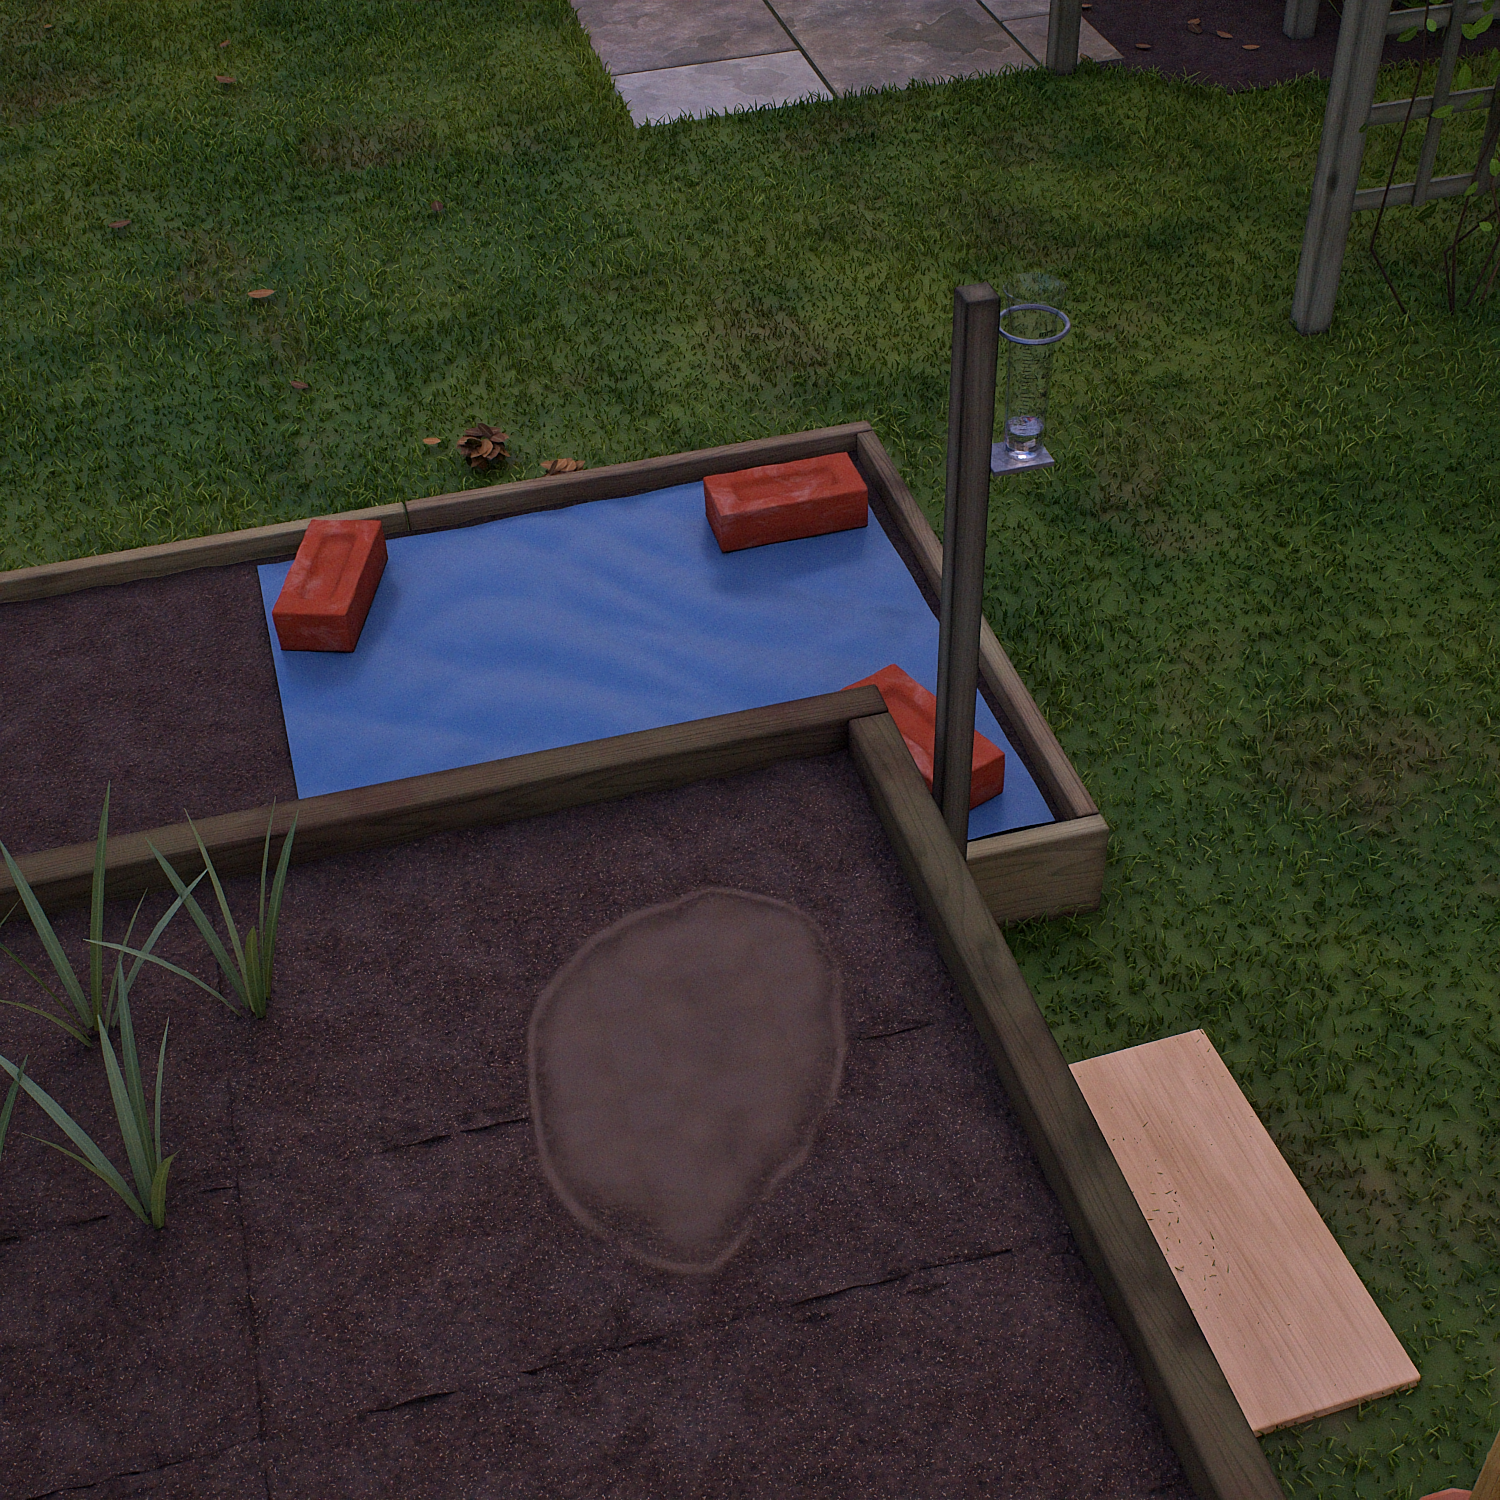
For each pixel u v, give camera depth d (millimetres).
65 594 2749
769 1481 1417
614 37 4406
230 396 3321
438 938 1819
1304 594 2835
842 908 1832
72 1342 1517
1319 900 2380
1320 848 2454
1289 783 2524
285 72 4311
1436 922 2357
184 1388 1486
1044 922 2374
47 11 4612
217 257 3681
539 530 2812
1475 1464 1841
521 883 1871
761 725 1961
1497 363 3281
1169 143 3926
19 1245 1586
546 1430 1451
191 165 3982
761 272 3579
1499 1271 2001
